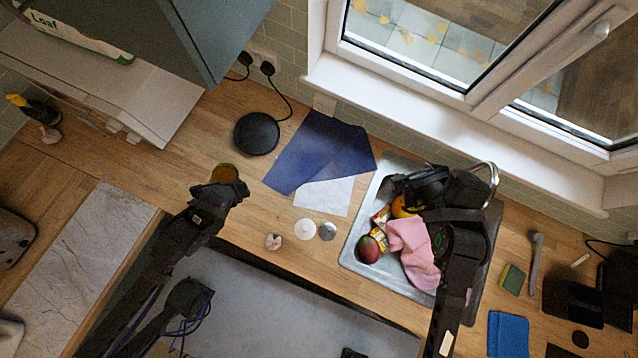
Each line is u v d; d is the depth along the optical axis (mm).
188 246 551
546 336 962
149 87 820
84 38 713
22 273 865
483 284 988
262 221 980
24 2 506
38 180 947
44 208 924
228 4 474
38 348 815
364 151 1092
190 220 607
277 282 1016
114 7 406
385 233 1137
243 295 994
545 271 1027
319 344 973
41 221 912
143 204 956
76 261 888
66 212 927
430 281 1138
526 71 688
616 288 962
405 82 941
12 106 940
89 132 1010
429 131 920
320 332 984
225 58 535
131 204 953
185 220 591
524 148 936
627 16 504
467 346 929
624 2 488
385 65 918
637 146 775
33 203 925
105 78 789
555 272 1029
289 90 1082
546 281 997
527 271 1020
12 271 864
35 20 718
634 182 839
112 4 400
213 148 1038
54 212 924
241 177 1017
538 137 874
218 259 1019
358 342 986
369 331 1000
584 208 902
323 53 967
